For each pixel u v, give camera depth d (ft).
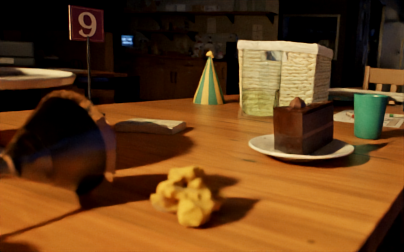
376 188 1.557
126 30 24.460
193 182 1.146
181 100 4.276
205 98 4.058
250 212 1.229
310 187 1.517
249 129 2.724
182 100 4.282
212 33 21.571
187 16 21.475
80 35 2.770
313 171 1.749
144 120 2.513
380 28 23.821
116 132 2.336
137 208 1.204
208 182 1.500
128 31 24.355
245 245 1.007
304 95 3.768
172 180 1.117
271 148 2.061
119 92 7.688
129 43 23.750
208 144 2.165
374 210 1.313
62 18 20.996
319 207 1.309
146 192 1.349
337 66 18.664
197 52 21.383
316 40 34.159
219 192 1.195
